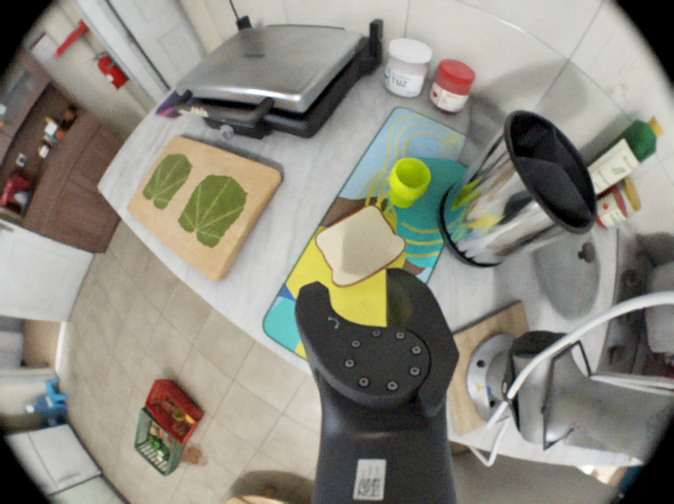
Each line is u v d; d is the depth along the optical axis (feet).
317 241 0.990
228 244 1.005
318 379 0.435
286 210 1.100
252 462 3.197
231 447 3.294
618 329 0.723
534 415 0.422
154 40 2.527
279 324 0.964
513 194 0.503
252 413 3.477
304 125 1.036
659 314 0.436
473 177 0.684
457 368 0.834
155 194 1.128
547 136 0.524
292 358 0.936
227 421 3.446
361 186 1.089
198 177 1.119
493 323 0.863
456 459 2.765
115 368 3.785
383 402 0.269
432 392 0.254
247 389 3.598
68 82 1.906
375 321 0.939
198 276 1.057
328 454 0.244
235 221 1.030
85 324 4.130
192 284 1.049
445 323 0.360
